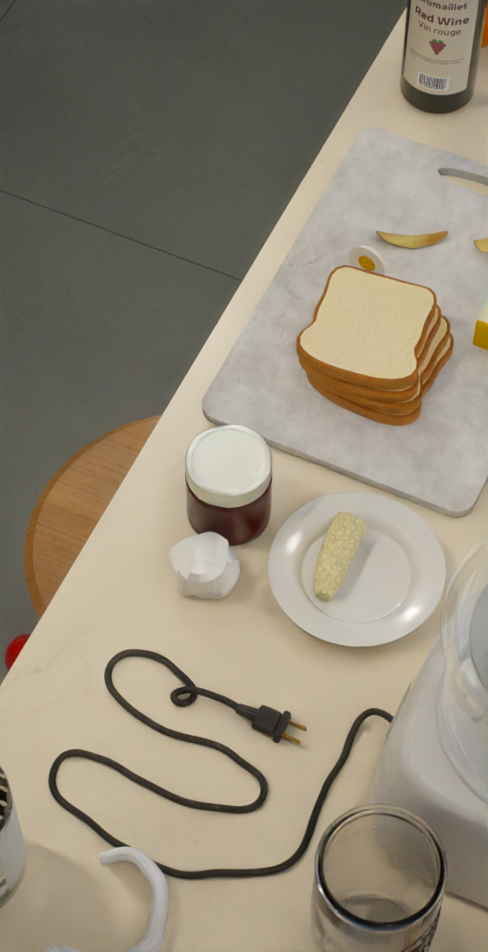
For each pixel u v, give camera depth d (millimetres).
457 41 1823
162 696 1565
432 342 1713
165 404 2839
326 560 1598
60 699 1563
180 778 1527
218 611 1608
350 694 1567
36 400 2841
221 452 1594
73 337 2904
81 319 2922
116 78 3190
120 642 1591
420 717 1392
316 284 1780
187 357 2885
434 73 1859
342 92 3177
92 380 2861
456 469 1672
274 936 1458
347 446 1684
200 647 1589
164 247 2998
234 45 3233
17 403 2838
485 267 1792
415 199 1836
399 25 1975
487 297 1773
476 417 1701
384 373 1662
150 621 1602
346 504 1645
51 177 3074
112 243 3002
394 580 1617
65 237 3008
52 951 1416
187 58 3216
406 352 1675
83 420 2823
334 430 1693
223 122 3140
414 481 1665
